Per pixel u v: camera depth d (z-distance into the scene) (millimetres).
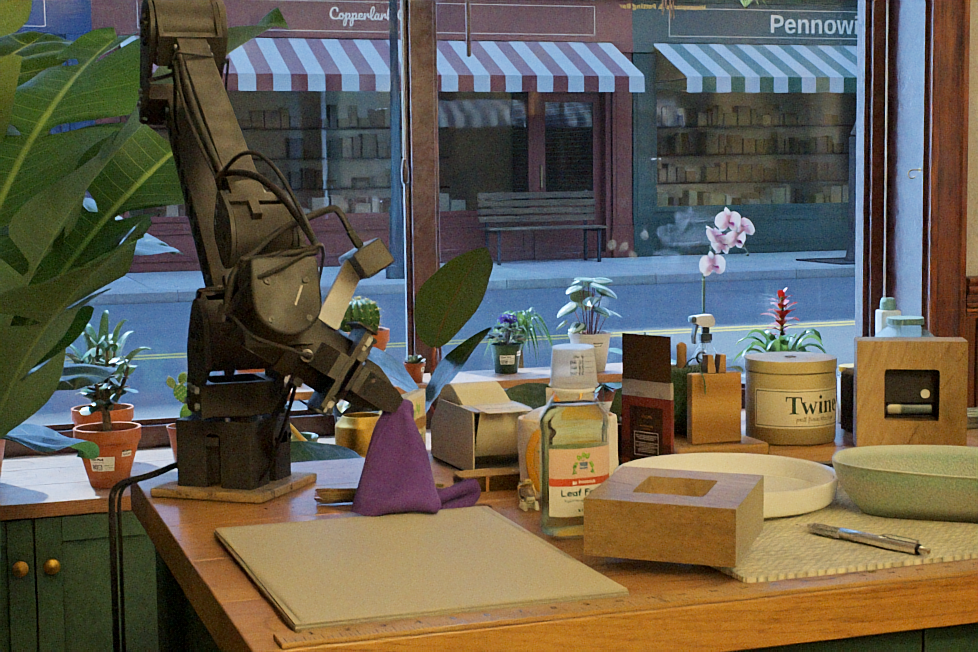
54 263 2139
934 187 4228
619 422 1735
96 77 2372
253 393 1621
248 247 1495
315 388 1505
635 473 1378
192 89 1694
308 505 1578
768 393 1879
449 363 2296
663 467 1639
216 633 1245
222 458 1617
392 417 1525
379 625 1145
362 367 1488
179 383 3546
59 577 3229
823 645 1277
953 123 4232
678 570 1306
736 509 1255
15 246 2159
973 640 1322
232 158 1521
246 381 1622
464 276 2290
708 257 4132
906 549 1330
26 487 3349
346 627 1141
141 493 1661
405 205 3986
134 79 2335
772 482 1598
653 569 1311
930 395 1858
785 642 1229
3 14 1964
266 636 1136
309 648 1110
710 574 1293
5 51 2772
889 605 1256
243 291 1433
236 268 1460
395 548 1362
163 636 1700
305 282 1434
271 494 1605
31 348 1963
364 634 1124
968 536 1393
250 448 1605
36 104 2362
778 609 1225
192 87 1693
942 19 4199
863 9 4358
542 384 2497
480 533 1413
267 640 1127
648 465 1627
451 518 1475
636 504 1281
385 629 1135
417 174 3972
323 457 2254
